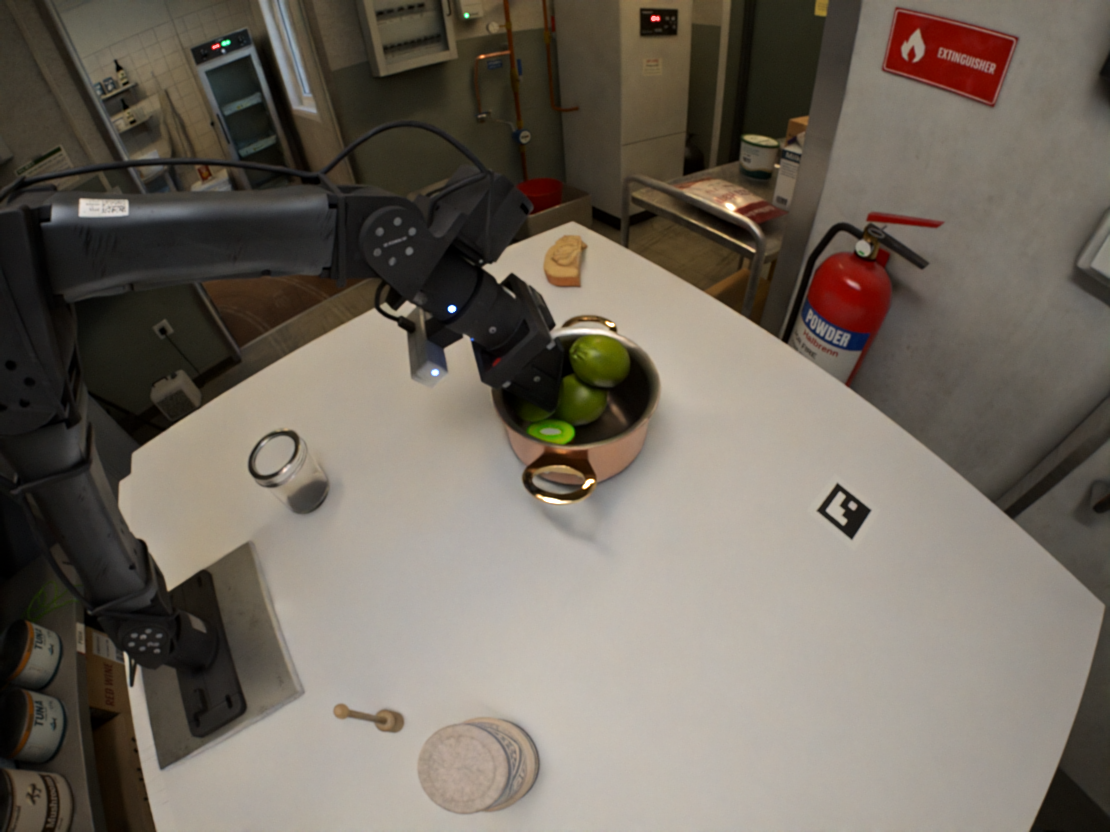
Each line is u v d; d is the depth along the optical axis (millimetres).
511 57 1992
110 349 1646
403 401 608
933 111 442
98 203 149
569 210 2408
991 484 632
